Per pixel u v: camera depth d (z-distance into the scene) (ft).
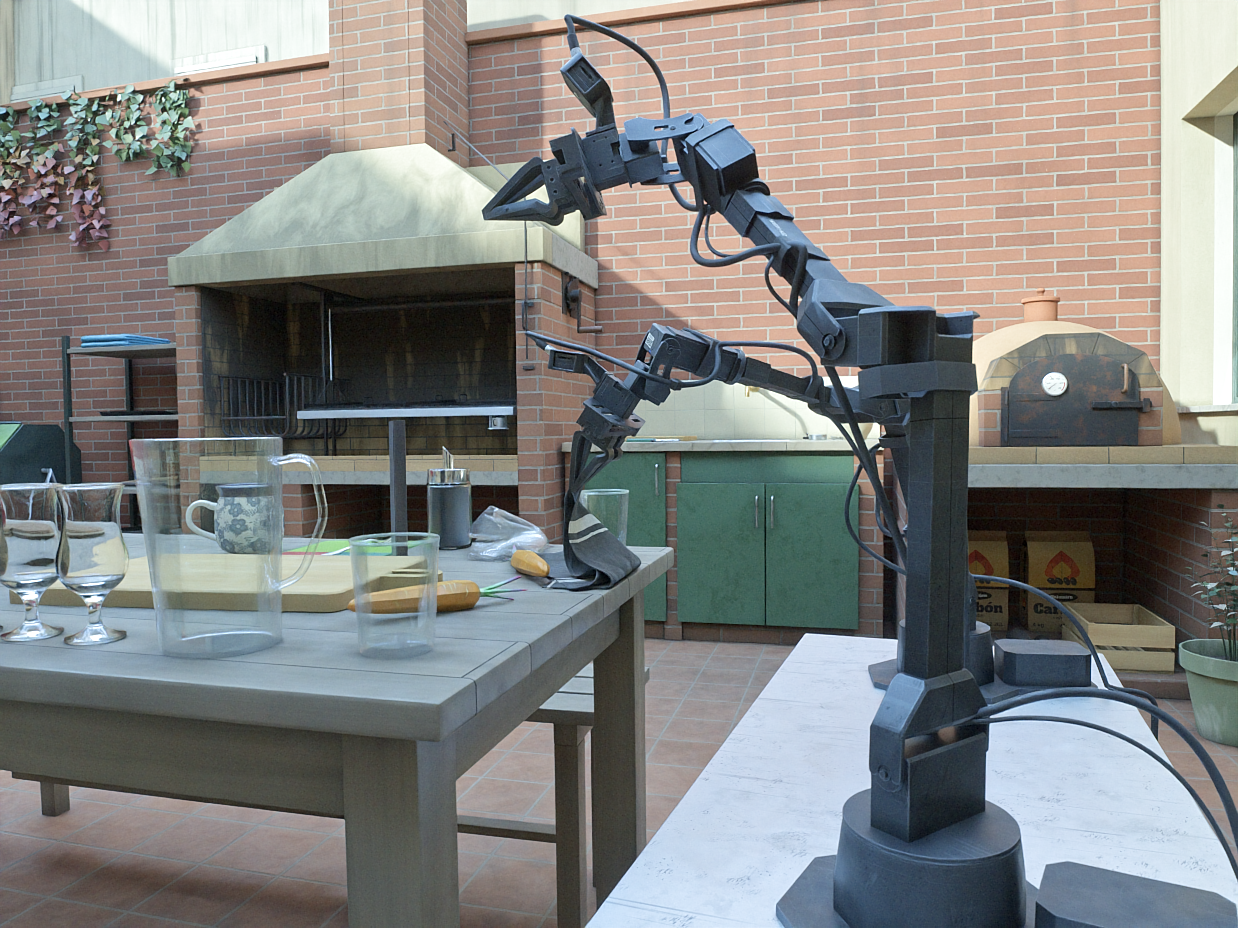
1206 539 9.486
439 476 4.425
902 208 13.383
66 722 2.477
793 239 2.315
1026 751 3.182
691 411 14.328
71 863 6.134
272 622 2.775
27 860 6.172
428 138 13.717
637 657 4.248
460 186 12.942
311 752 2.266
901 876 1.894
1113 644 9.958
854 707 3.726
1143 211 12.521
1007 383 9.892
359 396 15.502
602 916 2.137
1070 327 10.678
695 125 2.625
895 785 1.949
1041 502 12.687
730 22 13.930
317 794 2.267
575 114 14.663
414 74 13.609
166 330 16.999
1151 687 9.607
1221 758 7.823
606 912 2.155
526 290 12.153
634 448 12.548
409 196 13.105
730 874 2.334
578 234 14.462
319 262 13.002
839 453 11.954
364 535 15.072
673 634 12.654
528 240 12.134
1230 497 9.295
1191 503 9.921
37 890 5.758
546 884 5.847
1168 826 2.555
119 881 5.888
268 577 3.232
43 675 2.233
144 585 3.086
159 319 17.031
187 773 2.373
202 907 5.565
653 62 2.926
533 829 5.526
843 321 2.045
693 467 12.487
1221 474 9.251
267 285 15.409
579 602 3.055
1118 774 2.951
